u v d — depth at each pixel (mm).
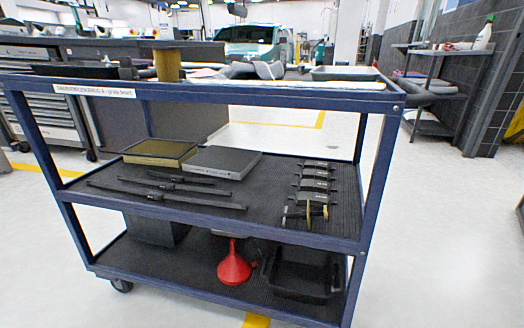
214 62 2783
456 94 2668
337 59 4522
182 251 1067
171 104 2144
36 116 2293
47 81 650
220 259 1027
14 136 2479
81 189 869
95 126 2153
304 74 842
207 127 2809
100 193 845
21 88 683
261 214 742
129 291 1109
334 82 496
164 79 626
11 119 2372
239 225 691
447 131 2708
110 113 2051
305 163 1011
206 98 555
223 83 561
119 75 629
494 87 2168
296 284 914
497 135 2345
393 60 6525
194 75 782
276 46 5854
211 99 553
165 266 994
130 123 2042
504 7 2272
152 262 1013
